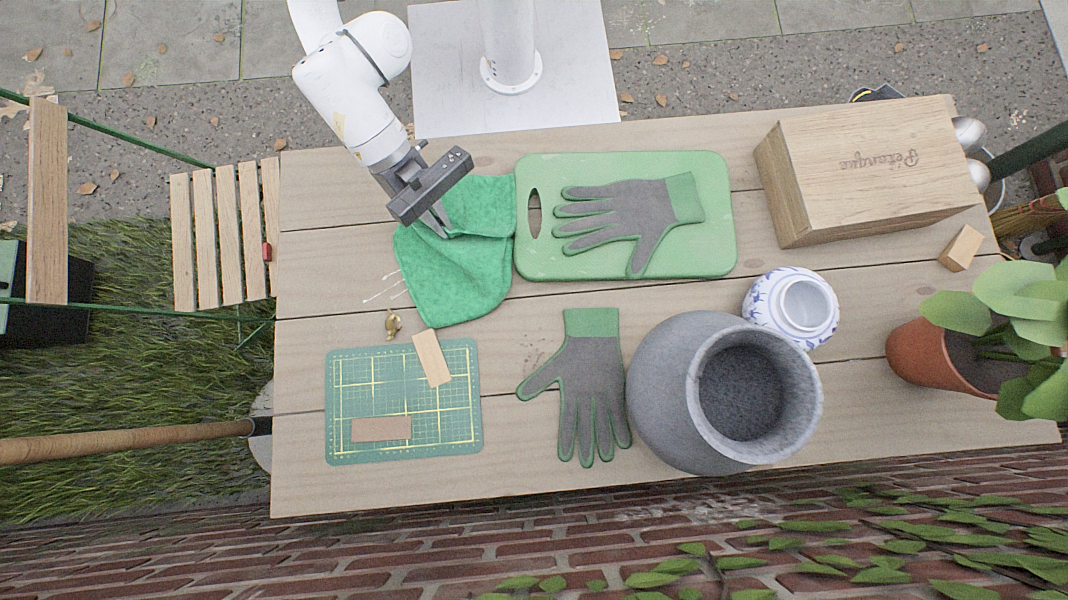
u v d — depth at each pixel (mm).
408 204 574
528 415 722
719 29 1740
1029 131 1648
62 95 1691
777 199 760
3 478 1358
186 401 1408
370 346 742
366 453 708
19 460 638
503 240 751
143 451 1377
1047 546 538
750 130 821
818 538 642
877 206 689
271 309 1504
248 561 797
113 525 1269
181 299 1055
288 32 1742
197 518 1237
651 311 755
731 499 899
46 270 806
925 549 573
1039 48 1720
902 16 1749
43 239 813
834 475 1015
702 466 576
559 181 772
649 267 741
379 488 700
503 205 769
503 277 751
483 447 712
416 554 741
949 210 701
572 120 918
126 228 1555
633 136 819
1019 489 793
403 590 598
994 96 1681
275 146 1640
